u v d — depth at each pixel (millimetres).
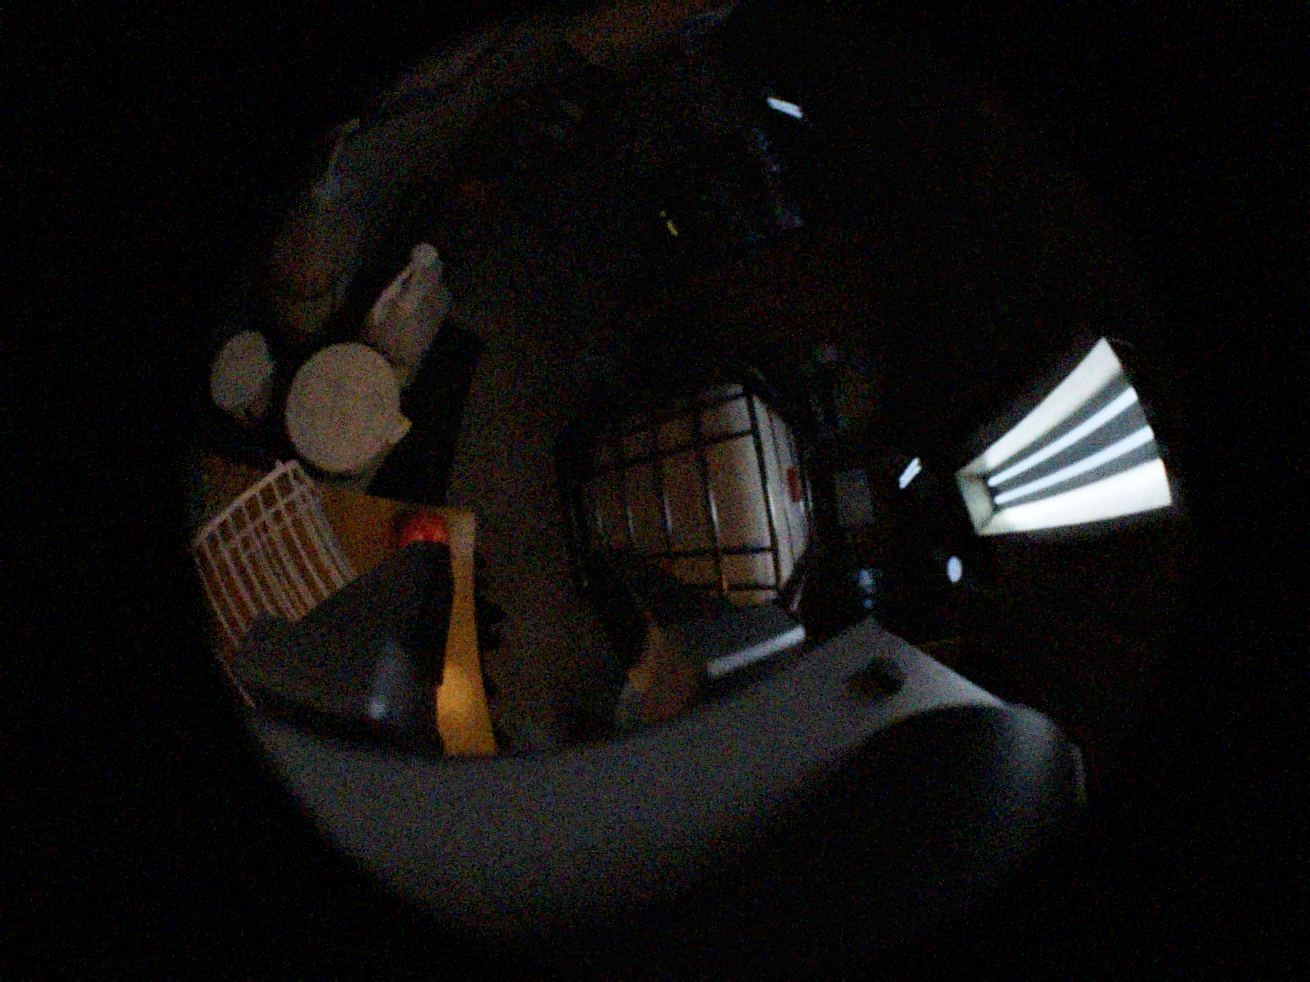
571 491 1508
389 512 286
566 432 1671
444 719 266
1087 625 284
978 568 1580
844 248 1403
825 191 2293
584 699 1213
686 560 1184
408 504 316
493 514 1194
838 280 1696
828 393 3388
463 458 1088
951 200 589
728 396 1043
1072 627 364
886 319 2017
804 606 4500
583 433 1642
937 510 1742
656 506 1248
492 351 1243
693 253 1913
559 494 1567
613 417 2072
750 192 3379
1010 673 730
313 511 136
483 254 1122
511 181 903
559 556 1494
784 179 3055
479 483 1150
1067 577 537
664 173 2831
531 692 1123
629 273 2509
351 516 228
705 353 2304
